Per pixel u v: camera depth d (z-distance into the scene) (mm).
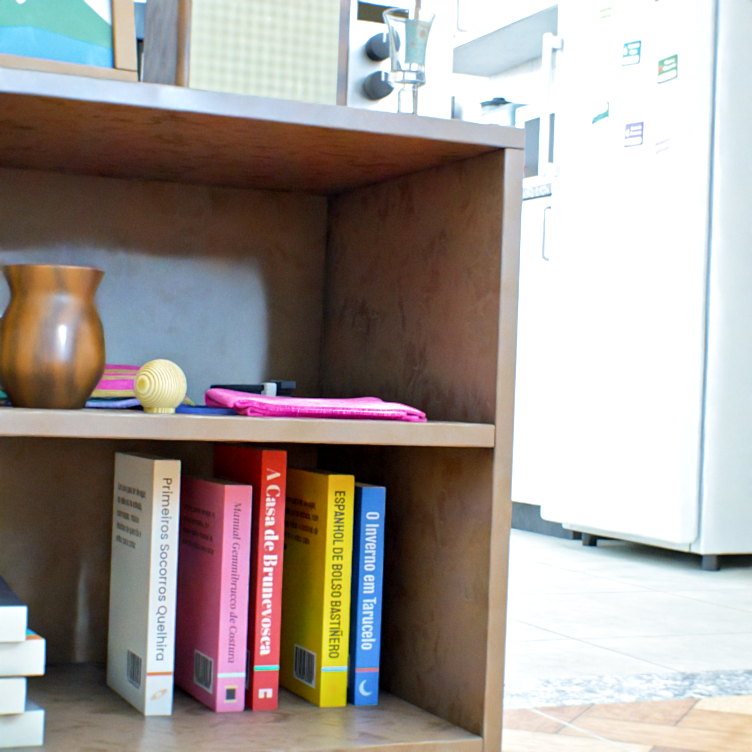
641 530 3176
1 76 1055
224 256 1525
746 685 1857
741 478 3122
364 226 1475
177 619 1379
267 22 1265
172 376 1146
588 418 3388
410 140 1198
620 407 3270
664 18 3171
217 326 1522
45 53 1132
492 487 1212
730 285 3109
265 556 1281
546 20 4427
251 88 1259
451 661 1266
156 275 1497
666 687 1826
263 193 1541
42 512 1454
